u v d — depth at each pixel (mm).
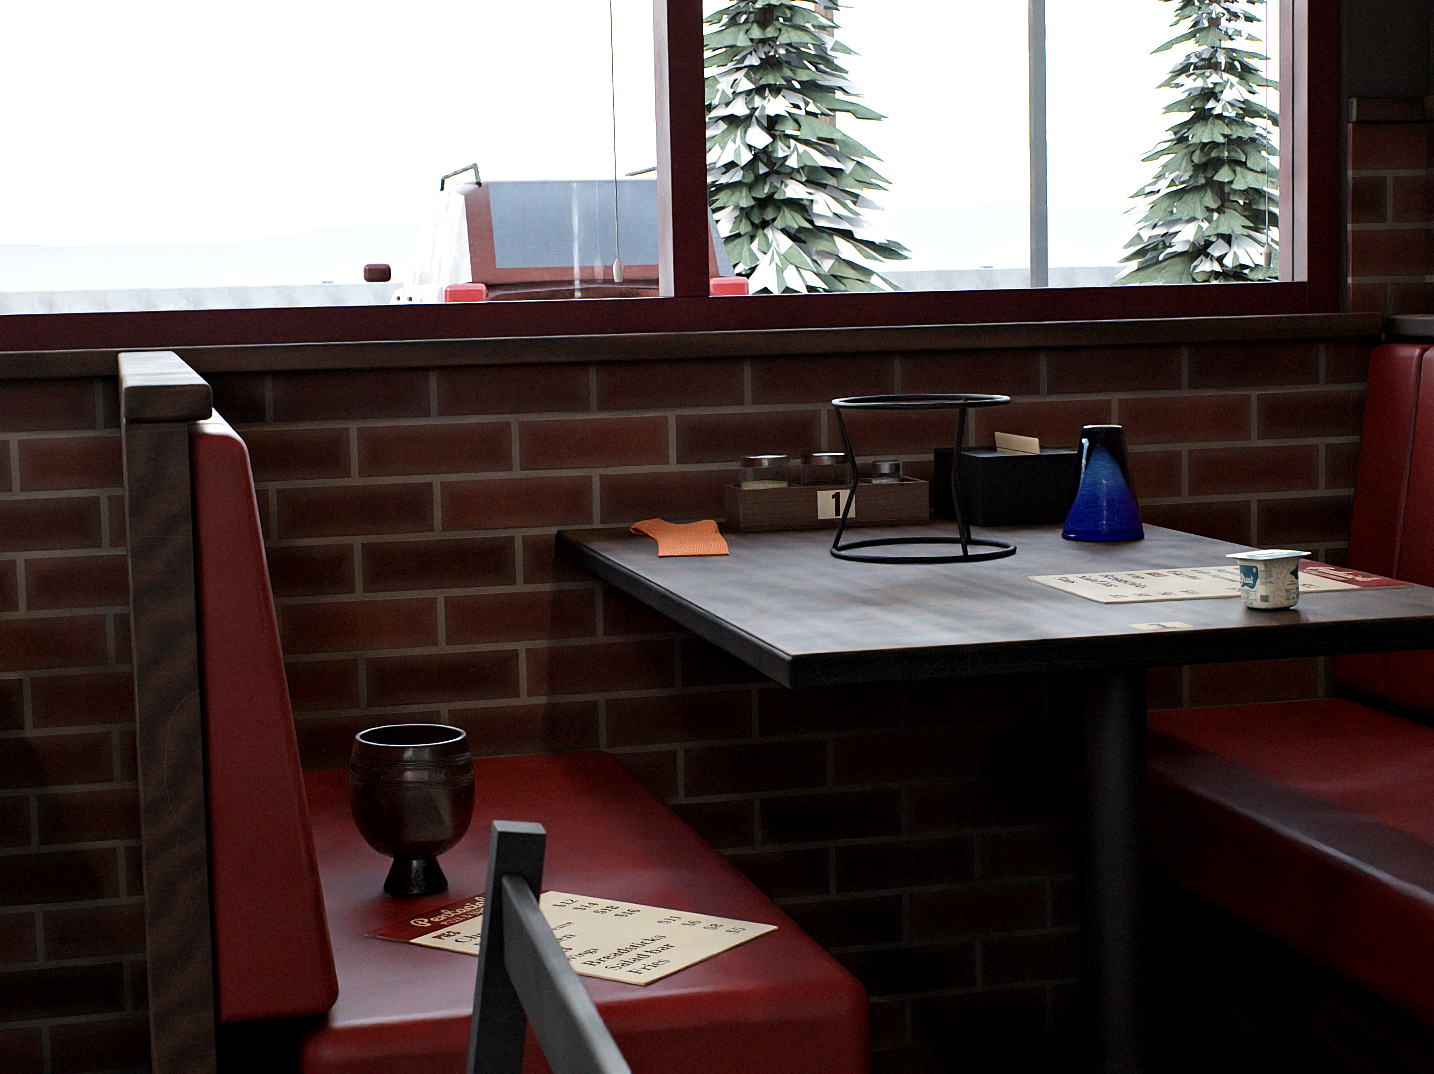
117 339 3091
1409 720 3301
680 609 2504
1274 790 2869
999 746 3393
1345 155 3452
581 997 898
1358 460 3459
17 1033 3109
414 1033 2050
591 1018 872
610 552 2927
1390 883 2443
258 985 2009
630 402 3222
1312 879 2570
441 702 3199
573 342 3160
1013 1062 3333
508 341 3139
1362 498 3437
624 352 3177
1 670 3062
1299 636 2214
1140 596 2403
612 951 2237
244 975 2005
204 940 1994
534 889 1093
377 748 2435
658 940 2270
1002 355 3340
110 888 3119
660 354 3189
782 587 2559
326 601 3151
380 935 2311
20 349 3064
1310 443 3463
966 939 3408
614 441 3222
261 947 2007
